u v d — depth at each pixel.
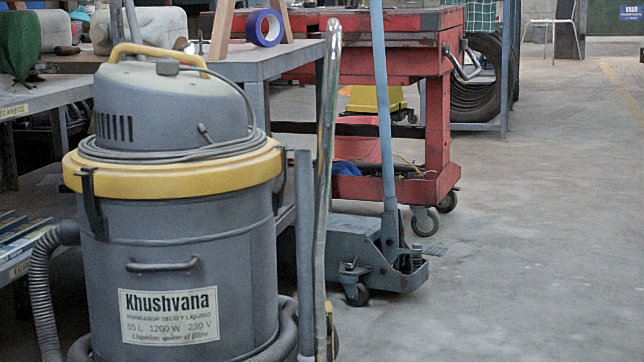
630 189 3.626
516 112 5.702
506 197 3.549
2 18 1.780
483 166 4.131
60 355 1.690
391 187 2.417
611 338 2.163
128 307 1.554
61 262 2.869
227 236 1.545
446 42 2.908
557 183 3.761
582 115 5.515
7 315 2.419
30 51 1.841
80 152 1.583
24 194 2.277
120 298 1.557
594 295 2.453
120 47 1.607
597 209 3.335
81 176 1.470
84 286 2.635
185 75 1.624
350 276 2.388
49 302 1.710
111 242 1.534
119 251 1.531
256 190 1.587
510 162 4.203
